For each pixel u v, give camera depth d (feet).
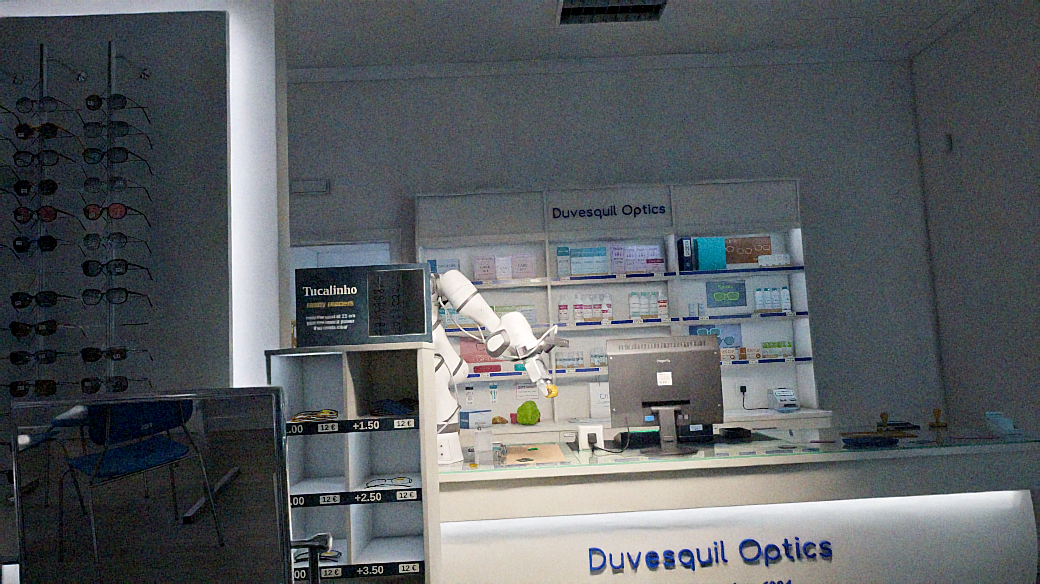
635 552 8.008
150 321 6.976
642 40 14.407
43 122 6.671
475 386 14.536
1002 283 12.968
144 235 7.055
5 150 7.104
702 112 15.260
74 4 7.567
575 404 14.566
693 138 15.201
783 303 14.277
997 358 13.192
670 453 8.172
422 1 12.403
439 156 15.034
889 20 14.053
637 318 14.072
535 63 15.140
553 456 8.526
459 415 13.482
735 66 15.376
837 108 15.339
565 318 14.041
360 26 13.211
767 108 15.303
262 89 7.527
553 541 7.999
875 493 7.955
